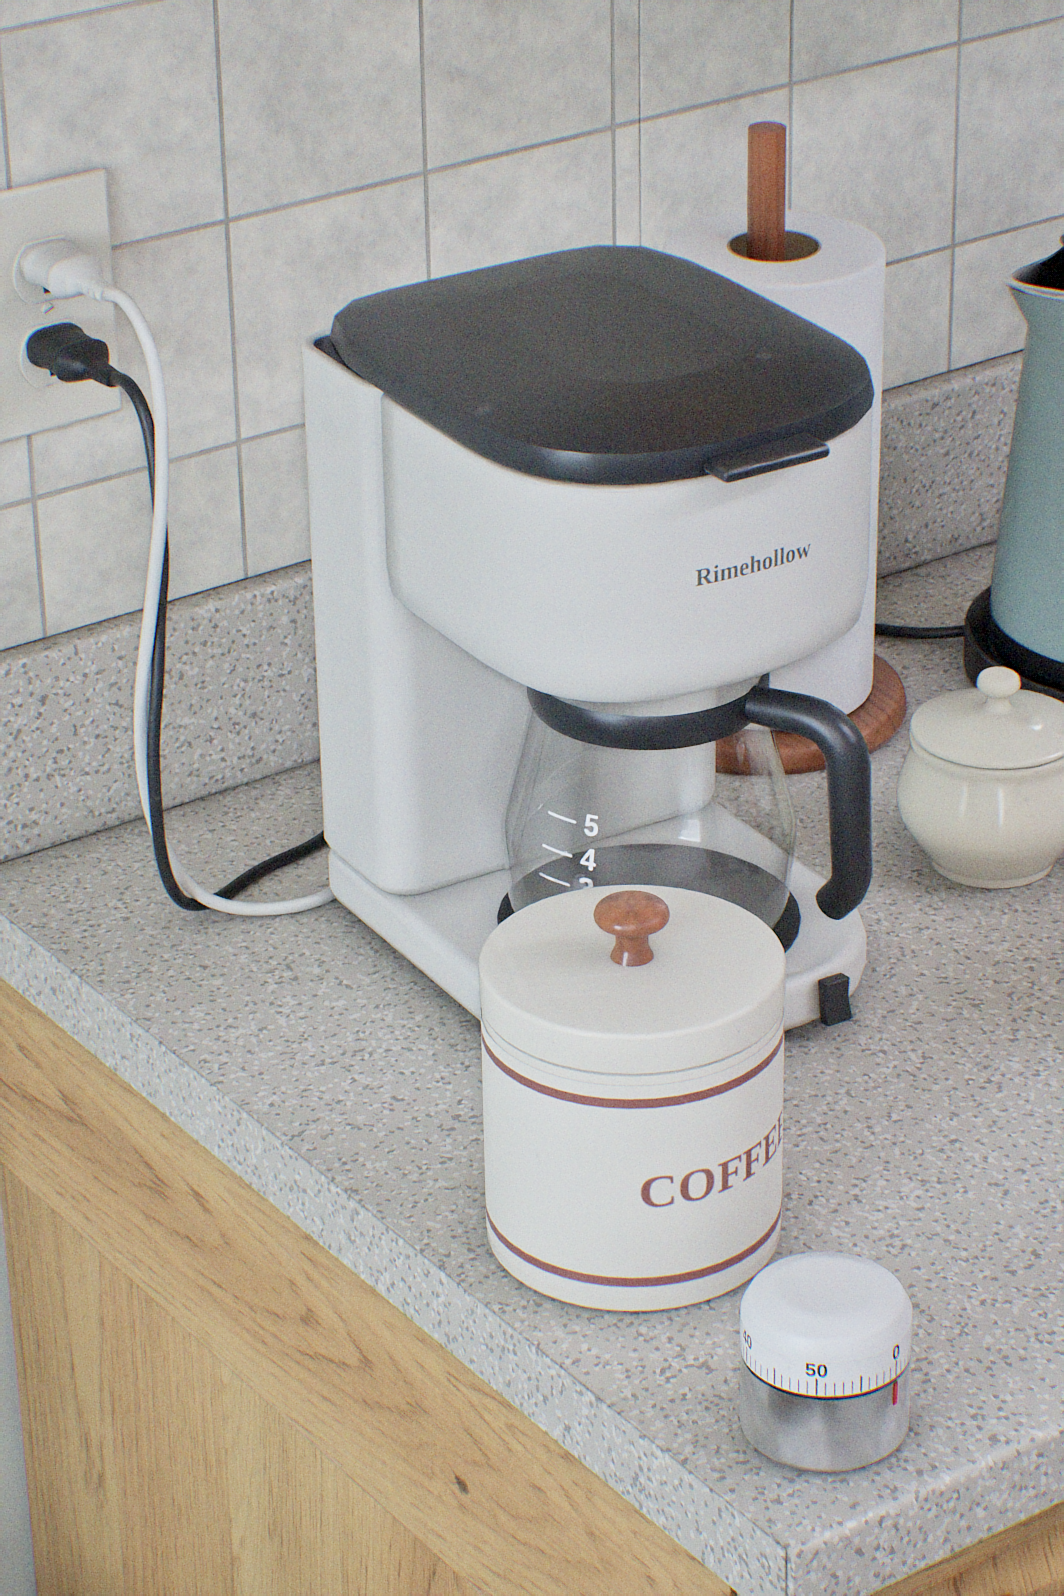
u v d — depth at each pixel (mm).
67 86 1784
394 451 1687
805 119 2036
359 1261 1662
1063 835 1850
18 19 1757
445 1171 1667
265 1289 1776
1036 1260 1604
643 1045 1518
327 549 1765
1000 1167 1663
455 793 1793
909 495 2157
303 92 1856
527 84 1928
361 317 1717
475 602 1658
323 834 1914
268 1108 1712
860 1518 1463
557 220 1968
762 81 2010
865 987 1793
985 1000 1781
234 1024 1773
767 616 1648
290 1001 1790
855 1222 1629
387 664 1753
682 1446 1501
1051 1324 1565
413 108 1895
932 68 2072
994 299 2158
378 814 1791
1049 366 1965
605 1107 1532
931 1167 1664
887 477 2143
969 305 2149
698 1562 1529
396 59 1879
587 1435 1544
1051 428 1972
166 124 1820
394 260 1921
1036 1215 1632
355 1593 1788
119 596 1901
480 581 1650
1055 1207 1637
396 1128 1697
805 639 1666
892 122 2070
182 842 1921
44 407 1831
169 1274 1856
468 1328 1599
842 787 1692
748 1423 1495
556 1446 1596
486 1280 1597
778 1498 1473
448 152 1916
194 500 1906
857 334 1899
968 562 2187
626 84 1962
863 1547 1466
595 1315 1575
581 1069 1527
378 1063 1743
